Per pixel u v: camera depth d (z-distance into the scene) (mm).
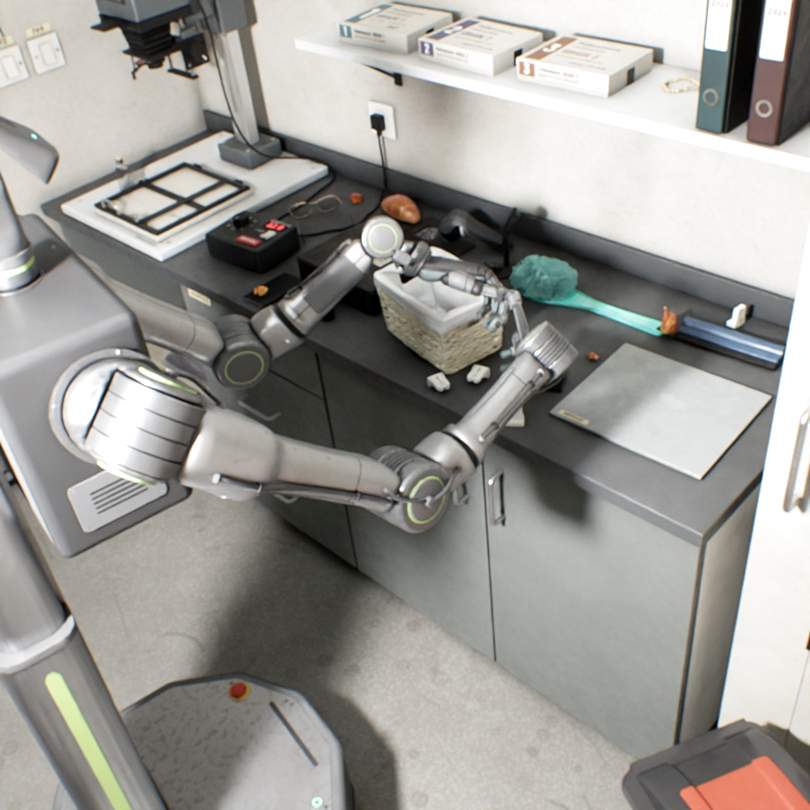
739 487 1570
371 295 2030
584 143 2025
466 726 2227
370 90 2398
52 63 2562
